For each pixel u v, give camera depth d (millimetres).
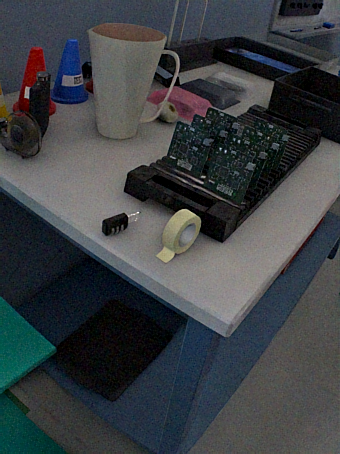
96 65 723
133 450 1073
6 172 634
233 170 649
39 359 566
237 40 1628
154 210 634
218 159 655
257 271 563
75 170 681
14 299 1204
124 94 743
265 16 1914
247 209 656
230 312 491
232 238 614
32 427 1034
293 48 1816
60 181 646
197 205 607
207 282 527
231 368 1135
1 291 1139
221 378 1099
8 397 1105
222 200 645
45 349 584
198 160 688
